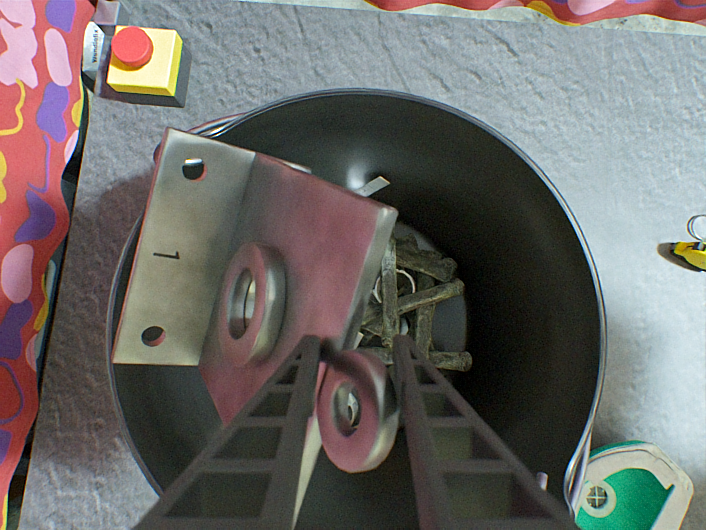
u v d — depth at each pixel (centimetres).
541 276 38.0
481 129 33.5
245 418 10.1
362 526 36.4
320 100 34.9
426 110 34.6
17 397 51.2
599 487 51.1
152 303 22.1
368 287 13.9
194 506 8.3
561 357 35.9
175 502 7.8
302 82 58.2
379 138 39.6
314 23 59.1
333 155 42.7
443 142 37.5
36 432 53.9
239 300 20.2
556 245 35.2
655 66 57.3
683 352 53.2
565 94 57.2
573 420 32.7
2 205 46.4
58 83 53.9
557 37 58.1
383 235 13.6
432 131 36.8
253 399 10.9
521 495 8.2
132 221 56.6
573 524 7.2
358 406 52.9
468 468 8.5
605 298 54.1
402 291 51.2
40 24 51.7
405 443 48.6
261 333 16.9
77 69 58.5
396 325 45.5
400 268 53.1
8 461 51.7
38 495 53.0
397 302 47.1
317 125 38.0
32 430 85.7
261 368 18.0
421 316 48.3
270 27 59.2
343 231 14.8
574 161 56.2
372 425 12.2
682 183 55.5
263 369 17.9
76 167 109.2
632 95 57.0
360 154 42.6
